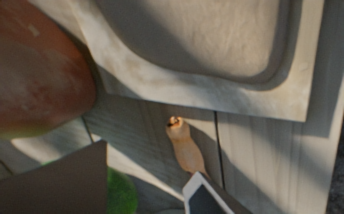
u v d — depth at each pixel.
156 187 0.344
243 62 0.220
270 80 0.232
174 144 0.279
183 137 0.274
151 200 0.360
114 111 0.292
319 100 0.245
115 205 0.303
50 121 0.242
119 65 0.251
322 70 0.231
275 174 0.299
